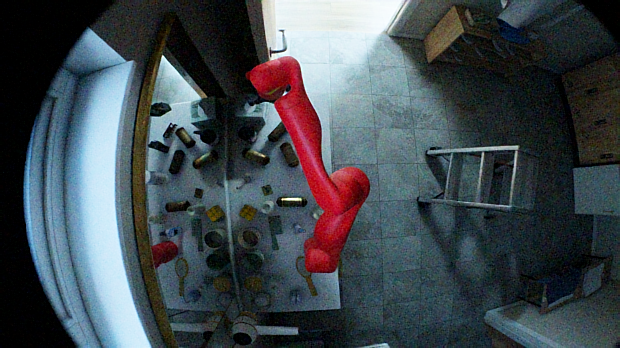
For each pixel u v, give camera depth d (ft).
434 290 7.026
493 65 7.106
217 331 2.550
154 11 1.206
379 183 6.808
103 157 1.099
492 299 7.352
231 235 3.809
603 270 6.611
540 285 7.709
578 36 4.998
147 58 1.356
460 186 7.157
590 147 6.952
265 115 3.752
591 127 6.738
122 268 1.111
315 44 6.593
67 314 0.868
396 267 6.859
